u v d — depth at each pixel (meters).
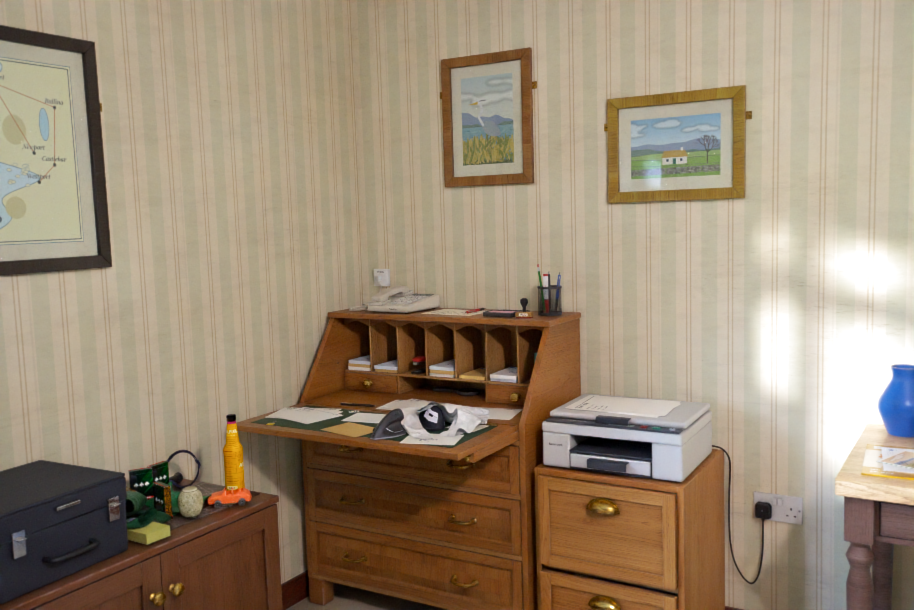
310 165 3.277
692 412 2.670
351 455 3.091
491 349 3.075
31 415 2.355
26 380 2.340
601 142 2.977
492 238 3.229
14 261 2.280
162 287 2.709
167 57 2.704
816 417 2.719
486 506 2.823
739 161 2.734
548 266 3.126
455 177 3.259
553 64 3.036
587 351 3.084
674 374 2.932
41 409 2.378
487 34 3.153
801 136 2.656
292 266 3.207
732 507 2.881
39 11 2.346
